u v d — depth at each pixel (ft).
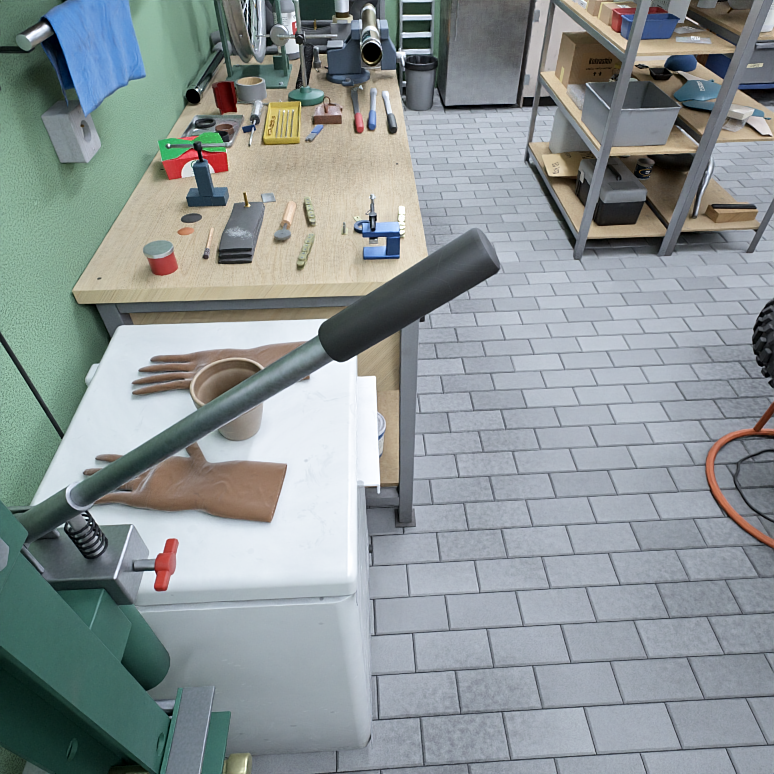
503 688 4.619
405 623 5.002
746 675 4.683
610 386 7.125
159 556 1.816
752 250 9.288
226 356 3.317
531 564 5.396
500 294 8.580
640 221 9.331
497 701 4.551
